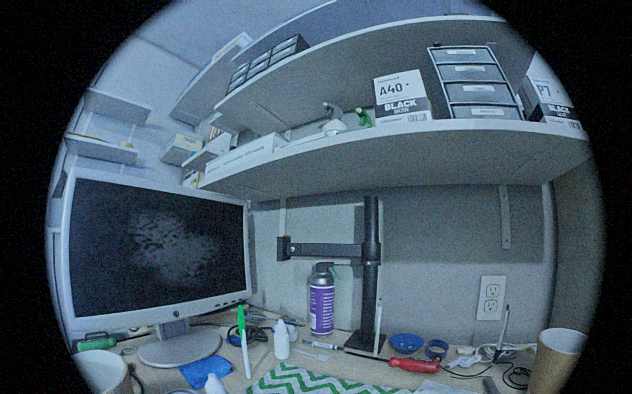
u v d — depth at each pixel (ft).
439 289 1.362
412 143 0.812
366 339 1.377
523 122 0.462
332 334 1.574
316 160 1.093
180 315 1.082
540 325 0.872
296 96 1.548
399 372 0.983
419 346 1.199
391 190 1.577
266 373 0.975
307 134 2.012
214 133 3.062
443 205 1.370
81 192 0.514
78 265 0.494
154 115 2.698
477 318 1.172
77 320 0.420
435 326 1.350
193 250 1.262
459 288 1.283
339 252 1.446
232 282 1.570
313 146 0.950
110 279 0.679
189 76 3.166
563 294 0.687
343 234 1.775
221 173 1.354
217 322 1.618
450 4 0.688
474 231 1.245
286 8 2.100
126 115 1.986
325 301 1.525
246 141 2.538
